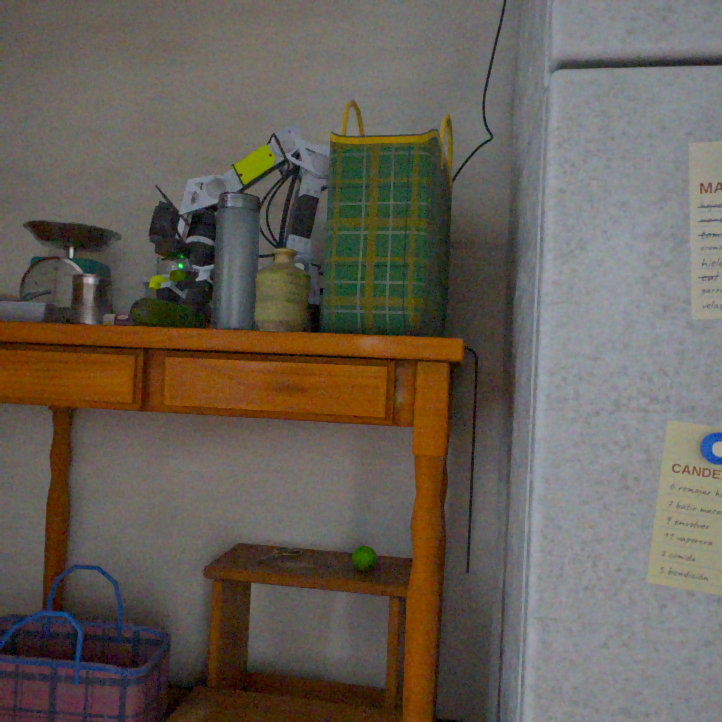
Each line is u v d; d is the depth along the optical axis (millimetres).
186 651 1522
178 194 1553
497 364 1429
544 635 699
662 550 682
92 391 1024
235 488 1513
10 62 1630
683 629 678
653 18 697
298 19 1518
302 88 1512
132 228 1569
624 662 686
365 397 958
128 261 1568
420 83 1471
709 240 683
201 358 998
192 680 1518
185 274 1149
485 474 1427
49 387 1036
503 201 1436
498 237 1436
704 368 681
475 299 1440
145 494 1547
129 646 1260
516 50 1373
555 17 717
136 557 1546
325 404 967
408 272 980
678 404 684
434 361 954
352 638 1463
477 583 1424
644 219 694
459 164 1453
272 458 1502
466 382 1439
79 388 1028
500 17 1447
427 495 957
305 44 1514
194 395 998
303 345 963
